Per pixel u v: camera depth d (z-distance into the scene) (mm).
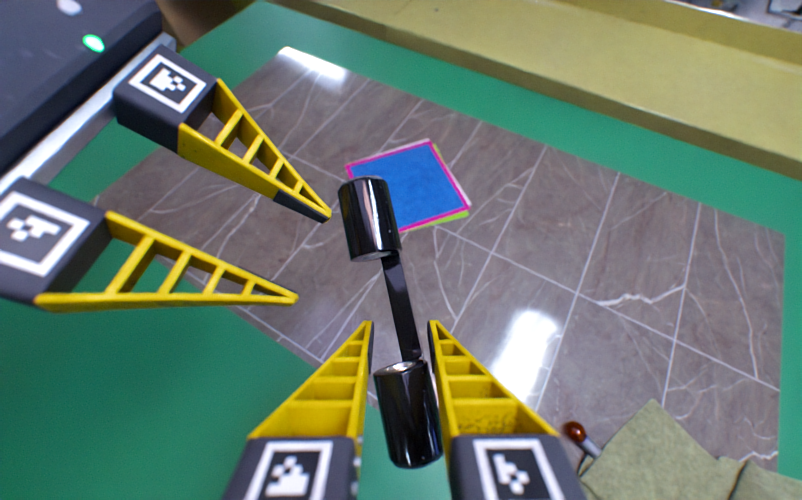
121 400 461
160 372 478
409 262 559
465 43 850
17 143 96
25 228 91
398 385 132
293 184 152
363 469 419
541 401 454
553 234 582
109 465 424
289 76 805
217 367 481
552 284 537
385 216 148
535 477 83
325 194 630
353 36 887
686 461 417
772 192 623
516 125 717
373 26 924
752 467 410
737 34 808
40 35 101
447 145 689
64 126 108
